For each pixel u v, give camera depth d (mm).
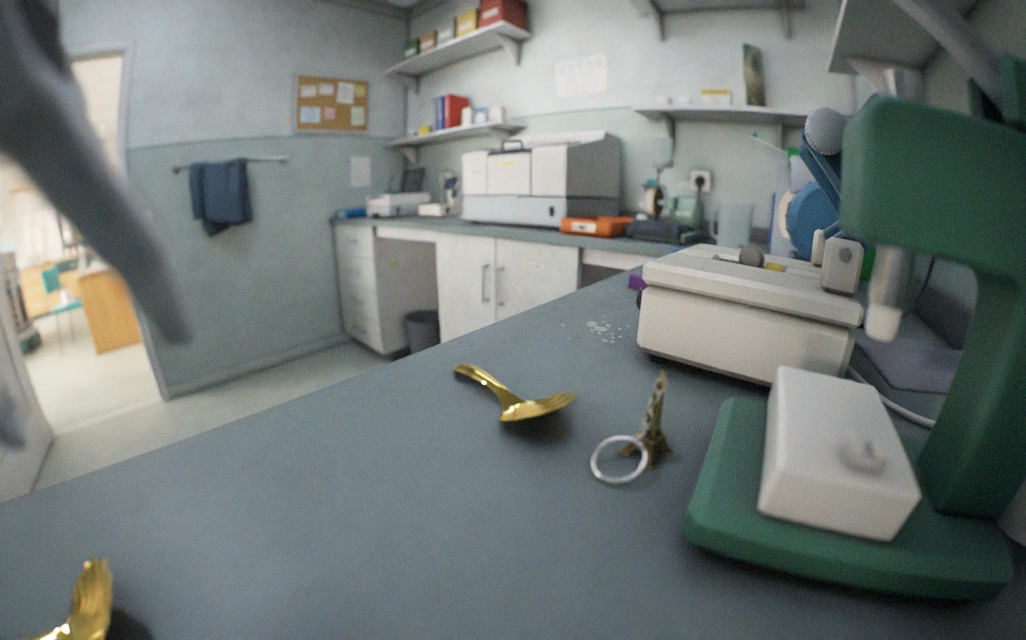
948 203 62
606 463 189
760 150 1213
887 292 93
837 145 174
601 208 1478
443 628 98
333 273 2412
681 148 1437
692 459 185
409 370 297
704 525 114
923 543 62
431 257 2369
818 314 199
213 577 95
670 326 282
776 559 96
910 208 73
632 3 1240
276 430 204
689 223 1133
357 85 2184
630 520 148
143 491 124
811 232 391
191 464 157
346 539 134
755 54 997
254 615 86
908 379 223
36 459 709
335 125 2153
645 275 289
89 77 1530
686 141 1413
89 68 1406
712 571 113
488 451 202
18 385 726
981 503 52
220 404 1645
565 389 270
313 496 156
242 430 198
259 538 123
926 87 325
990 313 64
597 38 1522
